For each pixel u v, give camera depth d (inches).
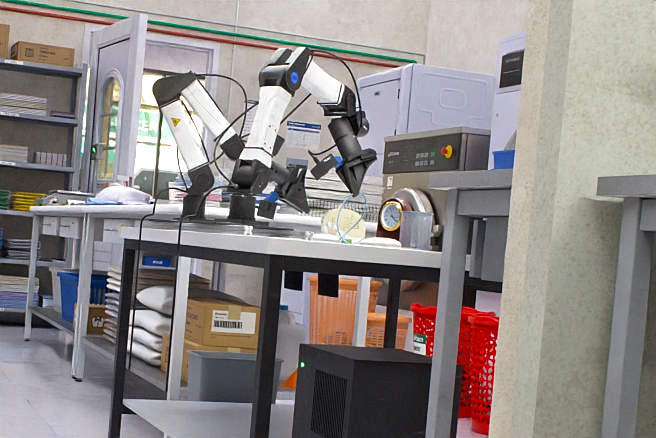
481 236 84.01
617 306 64.24
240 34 341.54
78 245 327.29
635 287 63.41
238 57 343.45
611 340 64.54
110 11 329.75
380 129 279.64
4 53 306.60
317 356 111.40
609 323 67.35
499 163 78.70
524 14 310.56
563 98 65.47
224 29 341.47
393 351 115.79
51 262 312.82
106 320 208.74
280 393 157.48
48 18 323.99
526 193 68.41
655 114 67.54
